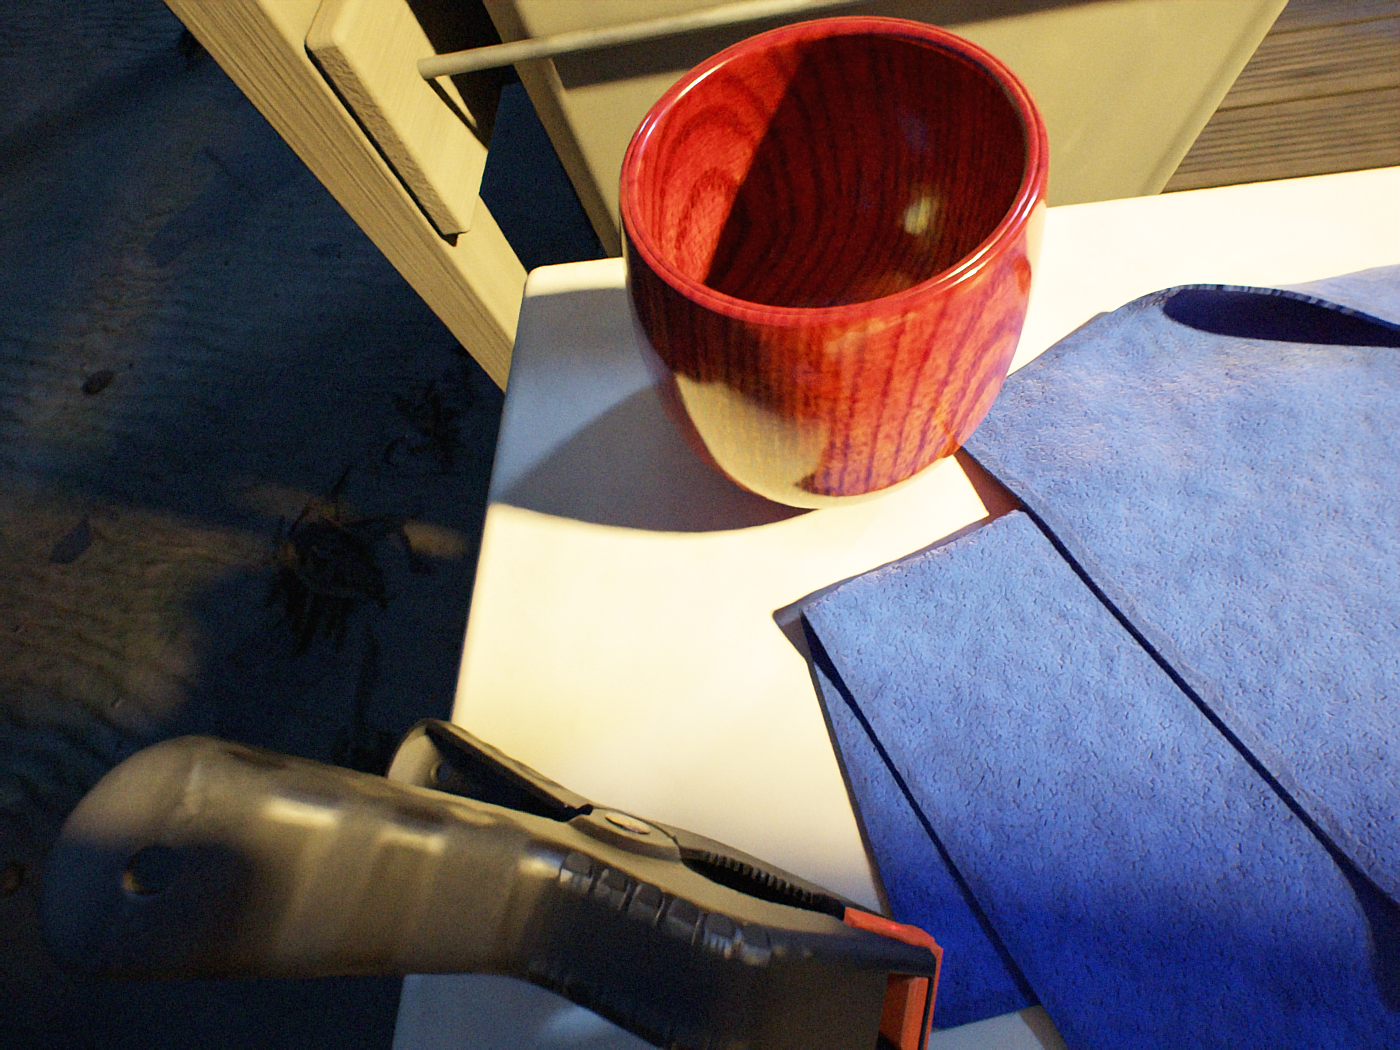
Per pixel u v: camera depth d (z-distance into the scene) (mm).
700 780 177
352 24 244
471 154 330
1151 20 270
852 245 203
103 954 76
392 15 269
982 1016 145
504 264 398
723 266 201
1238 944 141
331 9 244
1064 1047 142
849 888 161
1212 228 220
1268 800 150
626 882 109
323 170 291
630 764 182
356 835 92
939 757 166
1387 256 205
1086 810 156
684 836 158
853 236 200
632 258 127
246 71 249
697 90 143
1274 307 202
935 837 160
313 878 89
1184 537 175
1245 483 177
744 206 188
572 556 211
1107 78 294
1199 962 141
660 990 100
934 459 154
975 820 159
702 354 125
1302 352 190
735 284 208
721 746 180
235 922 83
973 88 134
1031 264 122
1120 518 178
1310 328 196
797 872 164
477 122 338
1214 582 170
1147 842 151
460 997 166
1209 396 188
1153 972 142
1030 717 166
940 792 162
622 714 188
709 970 100
